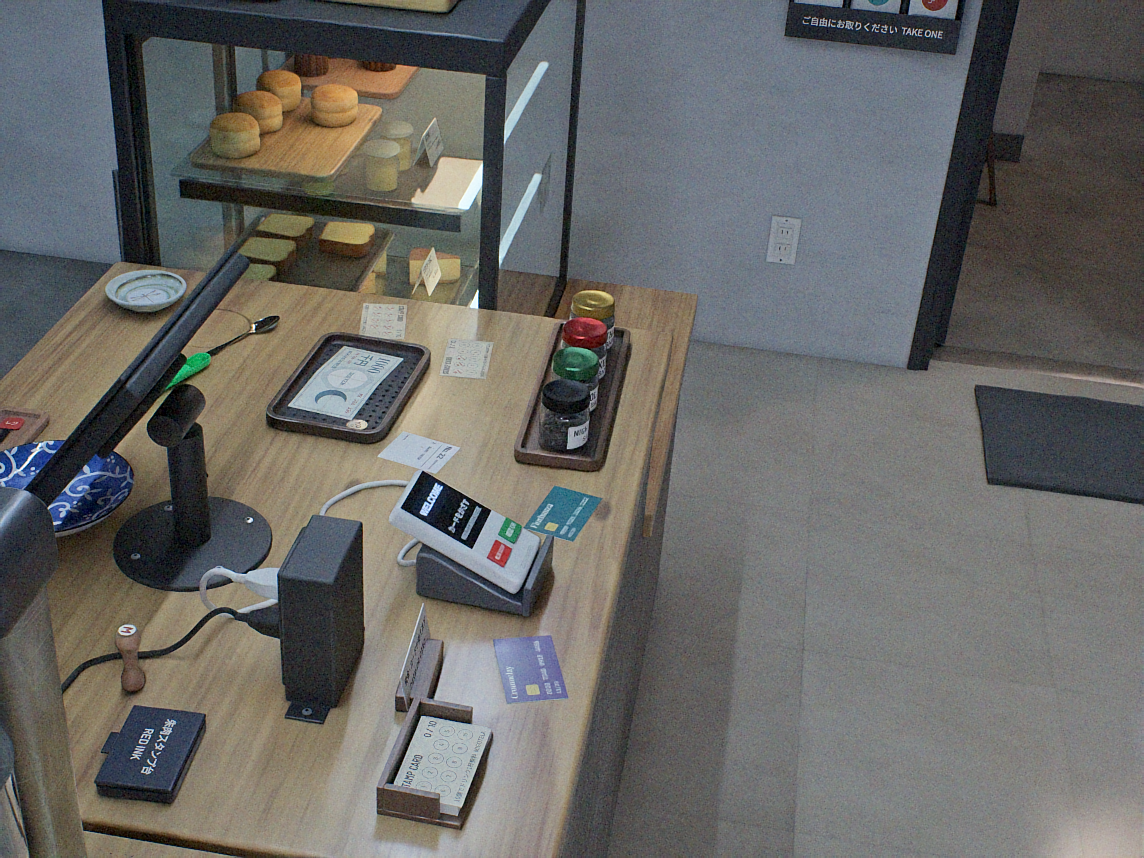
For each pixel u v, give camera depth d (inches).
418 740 48.86
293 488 61.68
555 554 59.01
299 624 49.15
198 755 48.66
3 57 146.19
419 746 48.63
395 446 64.81
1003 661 111.08
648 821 95.50
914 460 133.81
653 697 105.34
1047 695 108.18
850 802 98.01
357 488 61.68
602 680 64.41
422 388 69.08
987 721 105.44
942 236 140.33
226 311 74.13
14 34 144.78
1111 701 108.07
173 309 73.95
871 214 140.57
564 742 50.23
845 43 132.87
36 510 34.12
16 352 139.75
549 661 53.58
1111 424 140.80
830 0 129.93
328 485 62.02
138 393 48.56
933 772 100.83
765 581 117.46
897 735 103.65
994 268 169.06
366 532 59.45
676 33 134.75
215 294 54.39
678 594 115.37
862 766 100.89
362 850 45.75
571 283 104.03
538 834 46.73
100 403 48.93
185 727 48.80
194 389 55.61
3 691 34.48
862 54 133.13
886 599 116.50
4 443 62.69
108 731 49.31
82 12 142.54
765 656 109.84
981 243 174.64
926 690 107.80
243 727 49.86
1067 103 218.66
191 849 45.38
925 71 133.03
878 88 134.44
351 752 49.21
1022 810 98.39
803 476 130.47
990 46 131.05
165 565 56.38
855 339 147.37
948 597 117.21
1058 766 102.08
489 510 57.10
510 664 53.31
